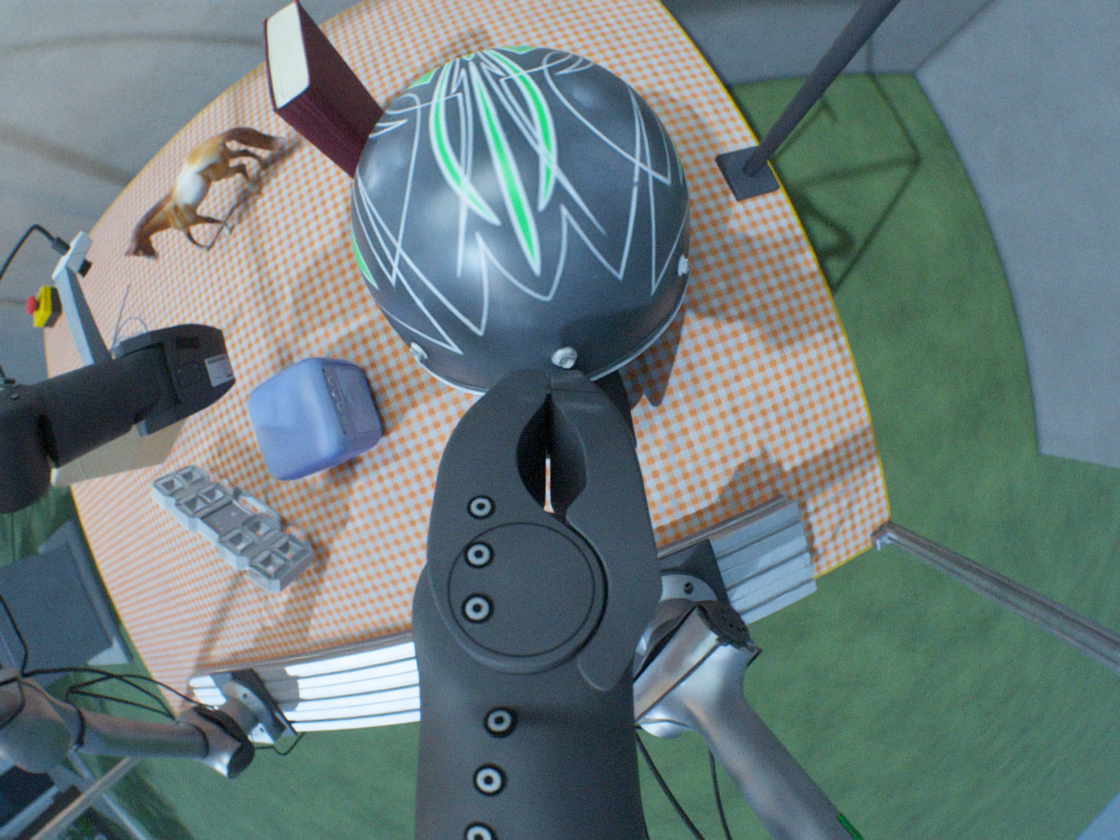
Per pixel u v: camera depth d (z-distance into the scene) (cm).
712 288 43.0
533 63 18.3
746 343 43.3
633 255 20.5
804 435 43.9
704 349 43.6
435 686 9.3
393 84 41.9
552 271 19.4
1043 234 87.0
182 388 27.0
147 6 22.9
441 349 23.5
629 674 10.0
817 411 43.6
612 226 19.3
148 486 48.5
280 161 43.3
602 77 19.5
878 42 88.7
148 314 46.0
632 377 44.2
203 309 45.5
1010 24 49.6
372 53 41.5
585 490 12.2
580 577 10.3
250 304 45.2
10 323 50.9
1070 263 78.8
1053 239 83.0
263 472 47.0
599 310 21.4
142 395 22.9
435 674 9.4
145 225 30.6
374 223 20.2
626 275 20.9
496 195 17.7
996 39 59.5
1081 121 46.8
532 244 18.6
